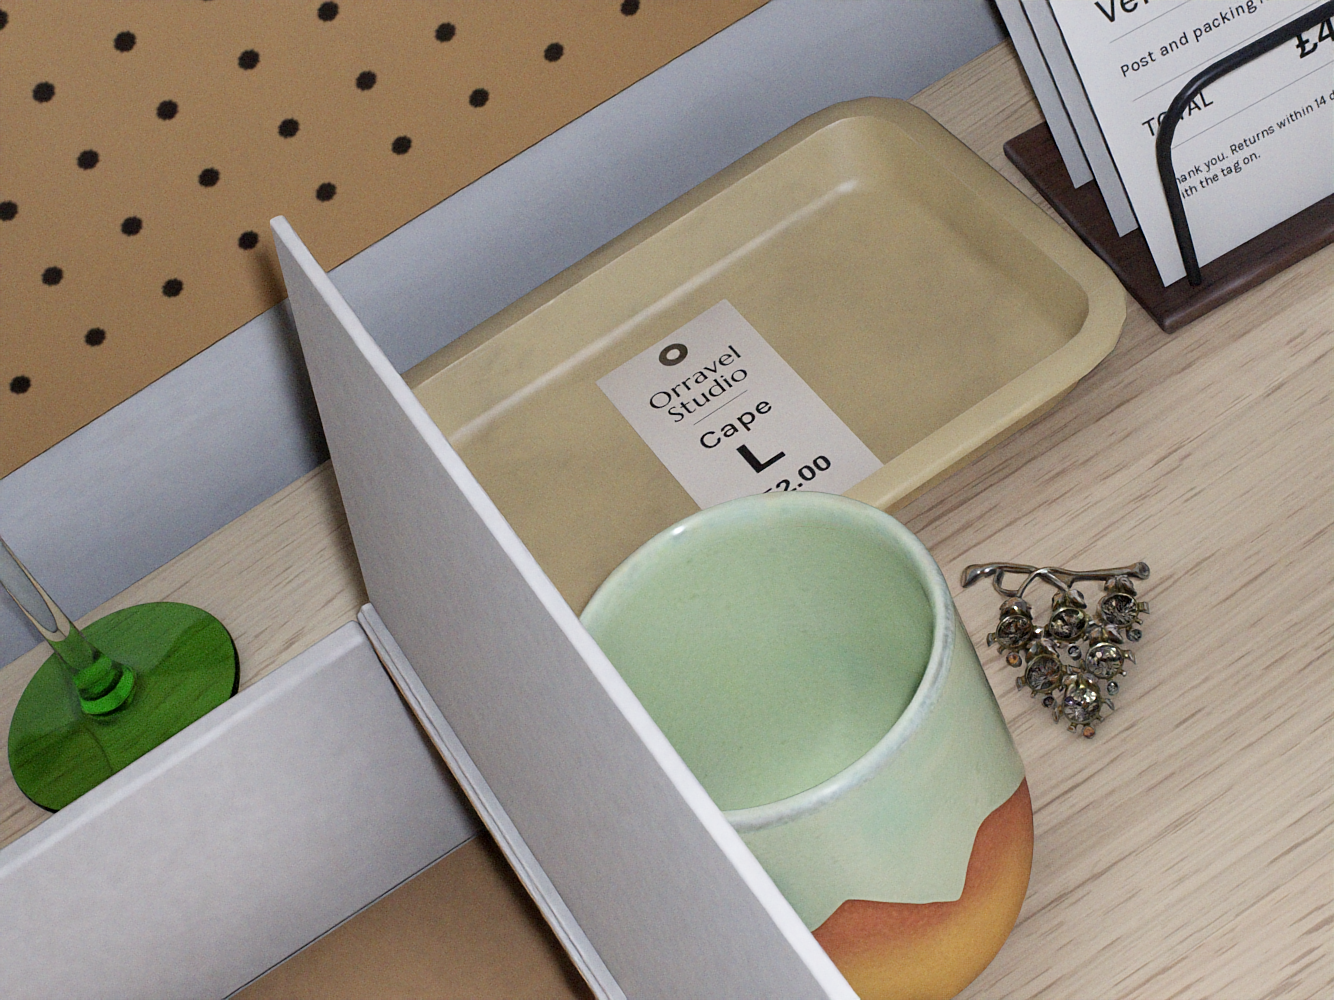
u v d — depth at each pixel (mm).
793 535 529
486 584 446
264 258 690
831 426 678
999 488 651
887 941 508
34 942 577
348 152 682
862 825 481
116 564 753
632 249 721
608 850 441
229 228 679
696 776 567
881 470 634
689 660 549
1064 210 701
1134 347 667
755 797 583
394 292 741
